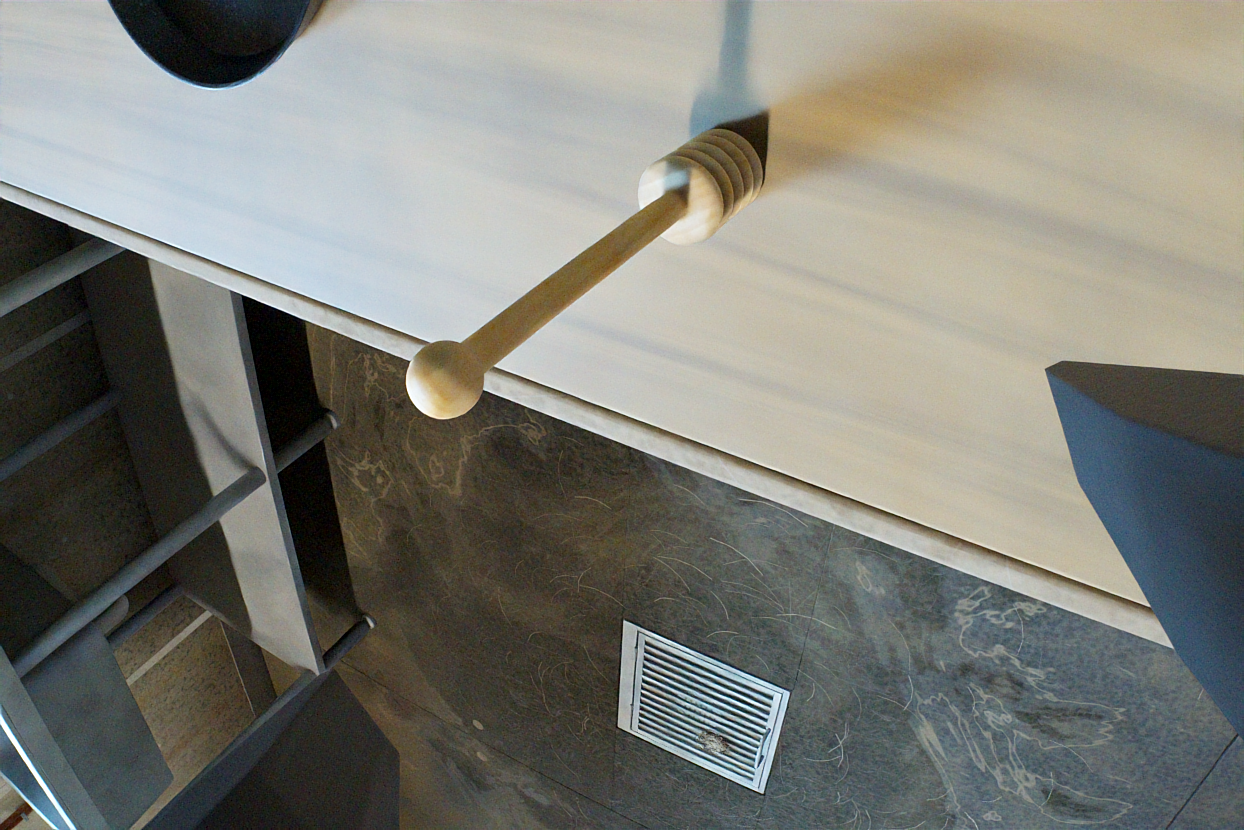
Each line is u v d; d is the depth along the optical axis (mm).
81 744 1531
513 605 1946
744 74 213
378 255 303
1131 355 198
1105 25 168
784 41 204
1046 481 224
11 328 1736
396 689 2419
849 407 243
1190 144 170
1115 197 184
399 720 2509
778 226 228
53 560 1992
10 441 1806
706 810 1986
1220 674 50
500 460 1738
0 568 1603
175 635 2434
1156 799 1361
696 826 2040
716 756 1878
